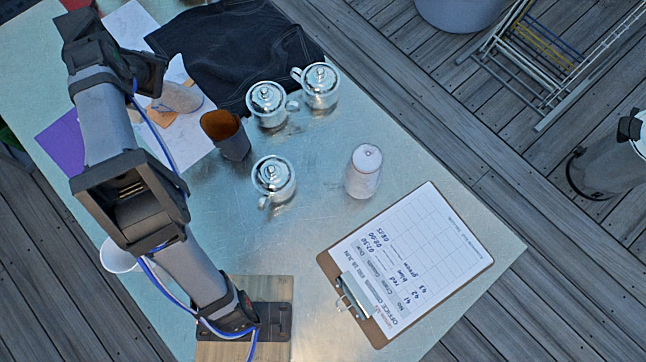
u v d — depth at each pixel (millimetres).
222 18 1047
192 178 915
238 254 860
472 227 879
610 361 1583
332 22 2103
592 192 1737
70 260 1710
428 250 859
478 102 1951
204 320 634
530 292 1667
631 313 1641
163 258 537
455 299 831
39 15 1061
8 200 1795
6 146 1706
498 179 1826
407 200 894
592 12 2122
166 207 492
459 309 824
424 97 1960
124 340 1609
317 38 2071
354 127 956
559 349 1598
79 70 545
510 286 1675
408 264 849
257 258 858
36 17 1059
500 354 1609
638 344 1605
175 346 802
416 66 2017
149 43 1029
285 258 858
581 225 1757
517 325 1626
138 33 1041
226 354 786
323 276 846
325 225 880
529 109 1939
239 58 1014
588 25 2096
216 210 891
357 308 818
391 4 2139
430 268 847
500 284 1678
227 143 823
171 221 504
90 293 1667
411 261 851
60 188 908
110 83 540
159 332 811
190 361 793
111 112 506
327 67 901
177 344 803
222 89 986
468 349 1598
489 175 1832
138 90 749
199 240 870
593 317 1636
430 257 854
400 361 793
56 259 1711
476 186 1815
